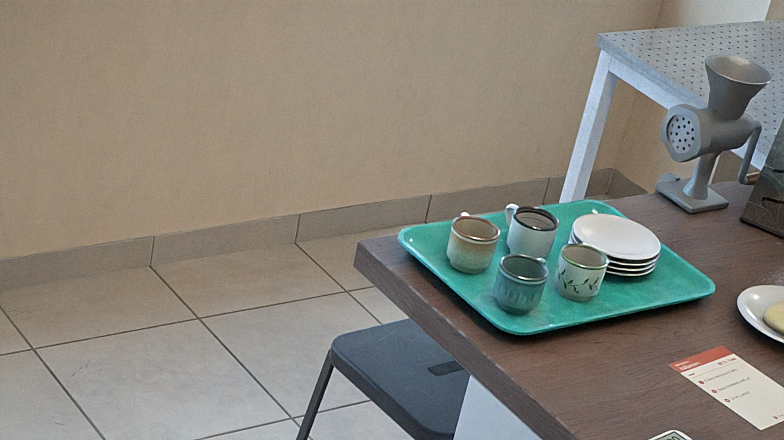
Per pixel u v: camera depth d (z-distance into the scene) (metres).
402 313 3.773
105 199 3.578
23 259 3.541
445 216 4.199
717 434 1.856
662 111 4.267
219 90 3.576
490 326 1.966
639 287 2.109
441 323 1.972
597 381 1.905
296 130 3.765
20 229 3.498
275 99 3.677
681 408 1.889
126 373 3.379
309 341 3.603
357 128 3.865
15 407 3.215
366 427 3.369
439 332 1.979
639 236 2.152
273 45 3.586
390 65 3.807
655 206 2.328
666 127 2.284
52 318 3.501
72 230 3.577
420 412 2.262
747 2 3.952
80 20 3.281
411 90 3.889
